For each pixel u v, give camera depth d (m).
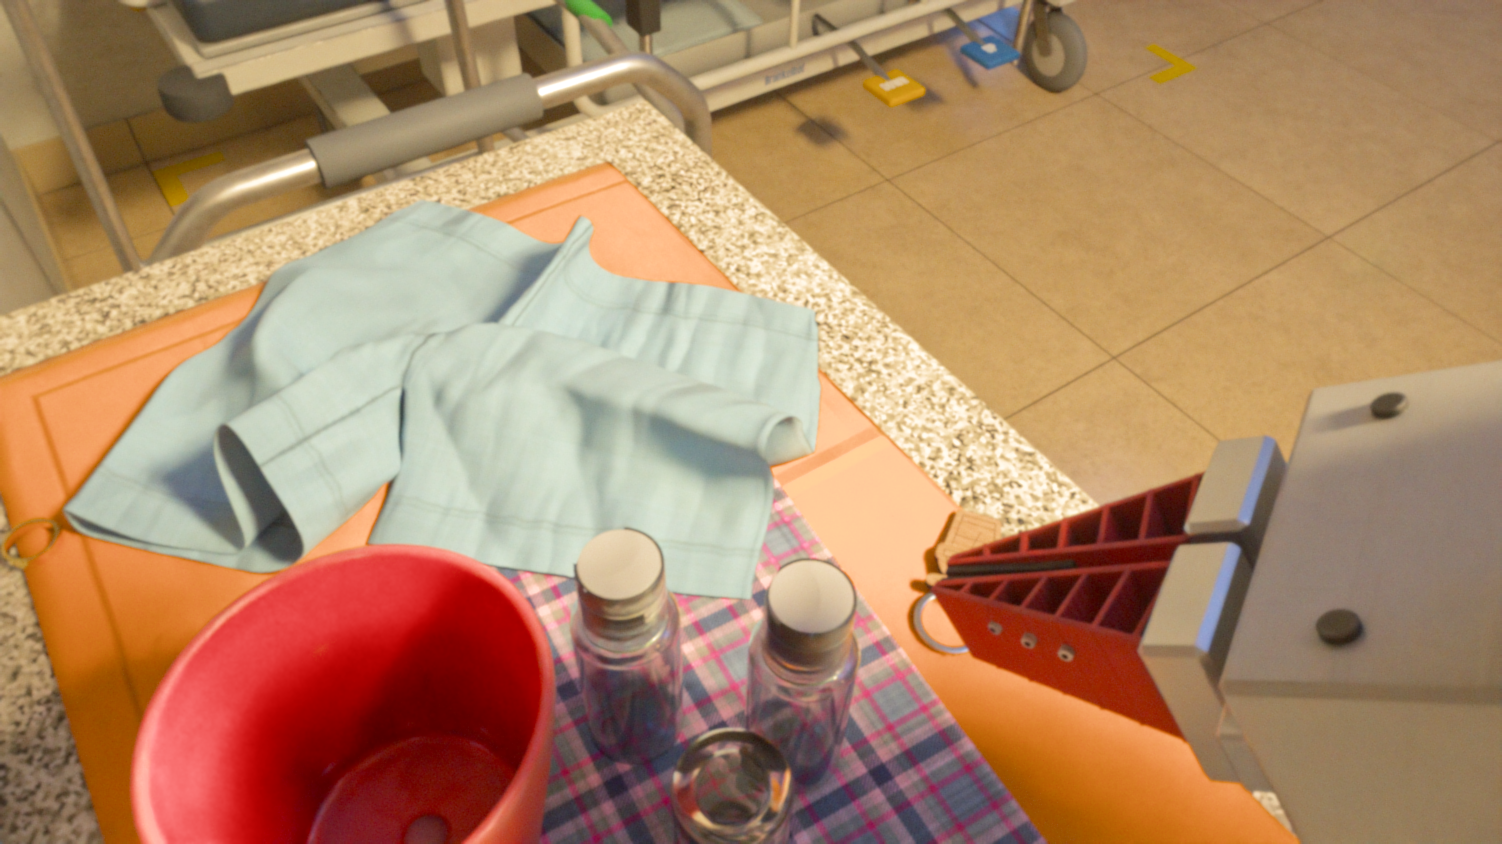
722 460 0.442
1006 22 2.600
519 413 0.457
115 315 0.528
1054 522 0.234
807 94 2.356
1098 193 2.142
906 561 0.441
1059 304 1.914
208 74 1.312
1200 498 0.206
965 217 2.076
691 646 0.409
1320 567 0.172
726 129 2.254
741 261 0.571
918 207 2.093
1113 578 0.210
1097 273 1.975
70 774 0.374
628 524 0.438
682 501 0.451
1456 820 0.155
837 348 0.528
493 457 0.457
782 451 0.453
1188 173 2.198
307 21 1.374
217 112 1.315
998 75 2.434
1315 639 0.161
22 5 1.023
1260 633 0.167
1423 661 0.148
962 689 0.402
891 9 2.115
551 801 0.367
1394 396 0.193
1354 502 0.179
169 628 0.409
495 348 0.474
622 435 0.455
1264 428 1.727
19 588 0.423
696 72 1.929
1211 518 0.199
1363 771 0.158
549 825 0.361
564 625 0.413
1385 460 0.184
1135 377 1.796
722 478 0.449
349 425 0.437
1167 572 0.196
